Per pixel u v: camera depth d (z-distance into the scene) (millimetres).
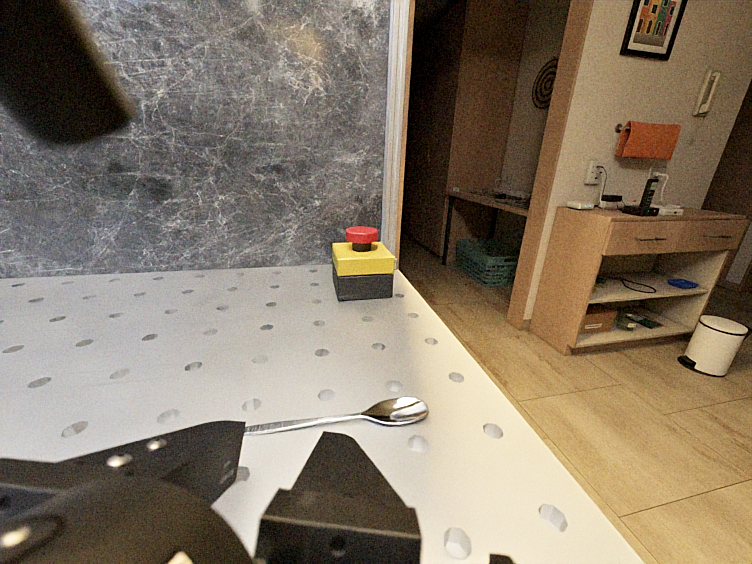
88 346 267
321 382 234
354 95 413
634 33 1489
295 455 177
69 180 376
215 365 249
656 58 1555
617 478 1070
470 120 2798
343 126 423
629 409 1374
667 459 1146
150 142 381
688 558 858
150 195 400
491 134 2887
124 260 419
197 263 442
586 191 1745
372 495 90
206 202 417
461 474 169
